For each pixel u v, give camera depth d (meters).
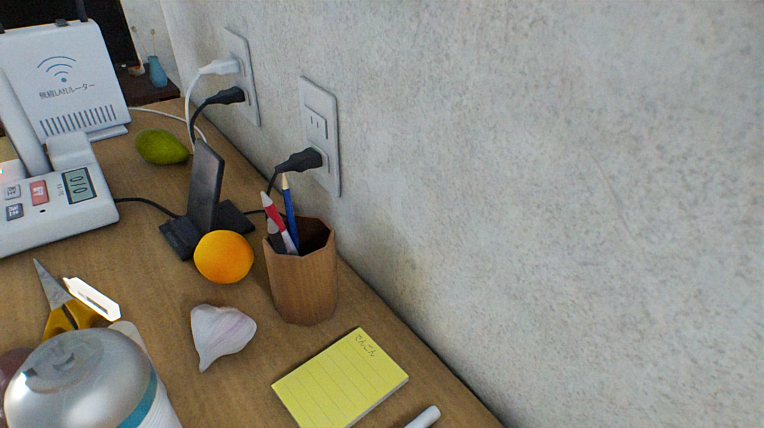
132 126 0.895
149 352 0.491
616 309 0.287
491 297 0.386
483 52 0.300
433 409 0.432
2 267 0.588
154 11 2.260
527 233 0.326
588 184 0.271
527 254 0.333
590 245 0.286
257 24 0.575
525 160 0.304
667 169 0.232
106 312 0.508
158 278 0.576
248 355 0.490
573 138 0.269
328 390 0.450
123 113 0.869
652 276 0.259
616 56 0.232
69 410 0.243
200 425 0.429
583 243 0.290
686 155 0.222
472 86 0.318
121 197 0.711
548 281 0.326
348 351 0.486
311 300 0.498
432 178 0.394
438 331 0.480
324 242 0.522
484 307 0.399
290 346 0.499
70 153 0.686
